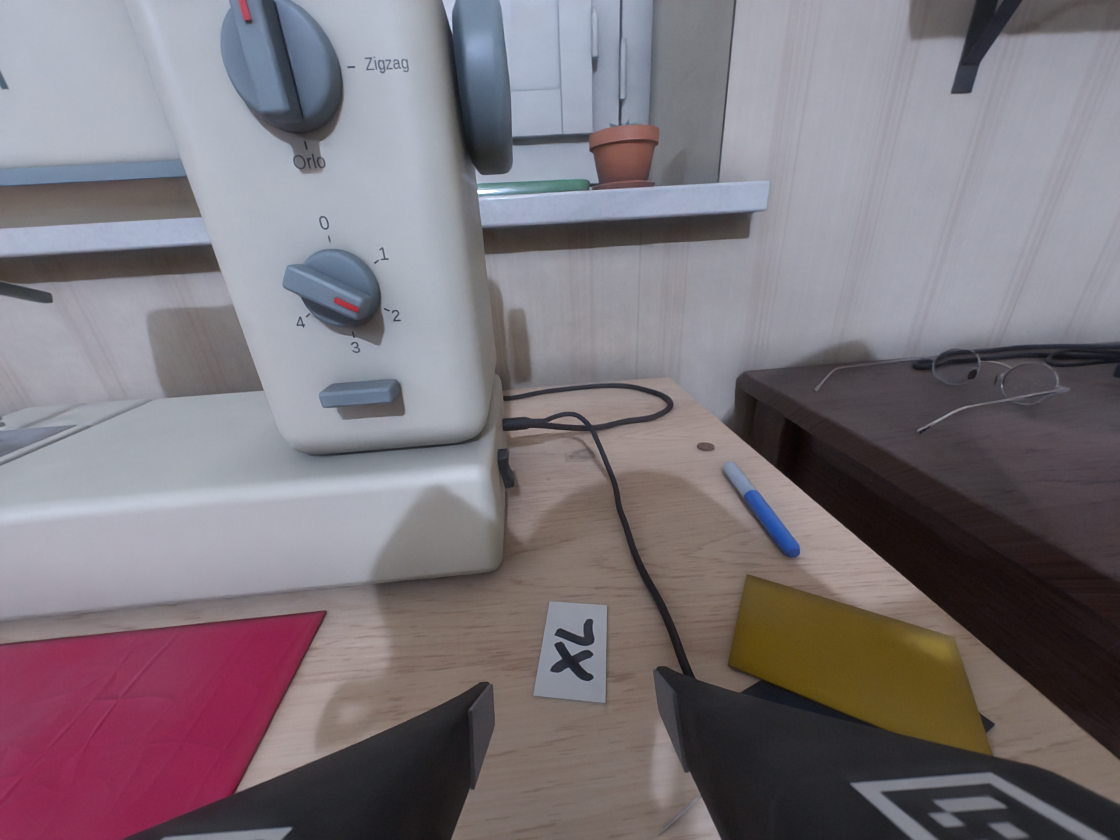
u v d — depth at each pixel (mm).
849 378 510
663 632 198
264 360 191
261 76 133
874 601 207
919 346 585
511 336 534
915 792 51
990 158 493
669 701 109
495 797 142
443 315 188
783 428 512
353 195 166
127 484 207
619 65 655
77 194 179
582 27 618
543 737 159
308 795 65
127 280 474
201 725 169
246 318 183
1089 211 528
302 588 222
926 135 478
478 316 209
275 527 204
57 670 196
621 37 644
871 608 203
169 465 224
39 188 175
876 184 495
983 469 309
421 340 191
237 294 179
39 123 163
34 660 202
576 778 146
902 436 364
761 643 187
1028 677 290
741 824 66
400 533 211
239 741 162
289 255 172
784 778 58
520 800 141
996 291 561
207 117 152
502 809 139
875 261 532
